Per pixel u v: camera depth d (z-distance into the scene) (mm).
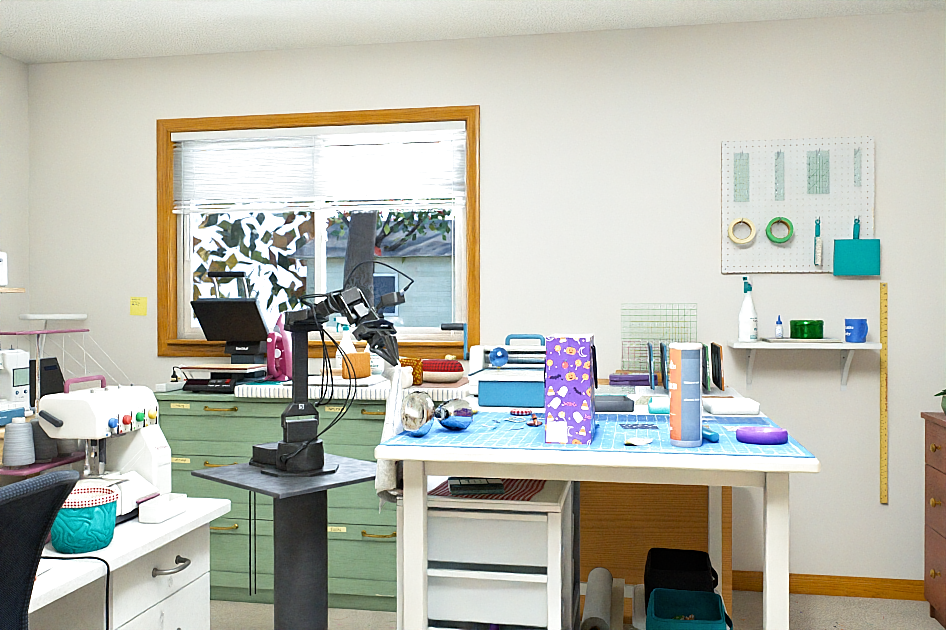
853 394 3570
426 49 3888
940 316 3506
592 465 1754
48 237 4245
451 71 3868
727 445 1834
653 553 3050
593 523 3290
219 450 3493
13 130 4159
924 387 3519
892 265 3538
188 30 3743
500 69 3828
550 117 3789
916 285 3522
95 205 4197
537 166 3801
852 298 3567
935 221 3506
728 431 2037
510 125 3822
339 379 3567
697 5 3440
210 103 4082
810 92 3590
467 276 3856
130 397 1987
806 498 3607
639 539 3259
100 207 4192
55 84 4231
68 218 4224
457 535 1968
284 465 2338
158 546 1780
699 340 3681
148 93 4140
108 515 1689
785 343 3396
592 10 3497
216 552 3508
